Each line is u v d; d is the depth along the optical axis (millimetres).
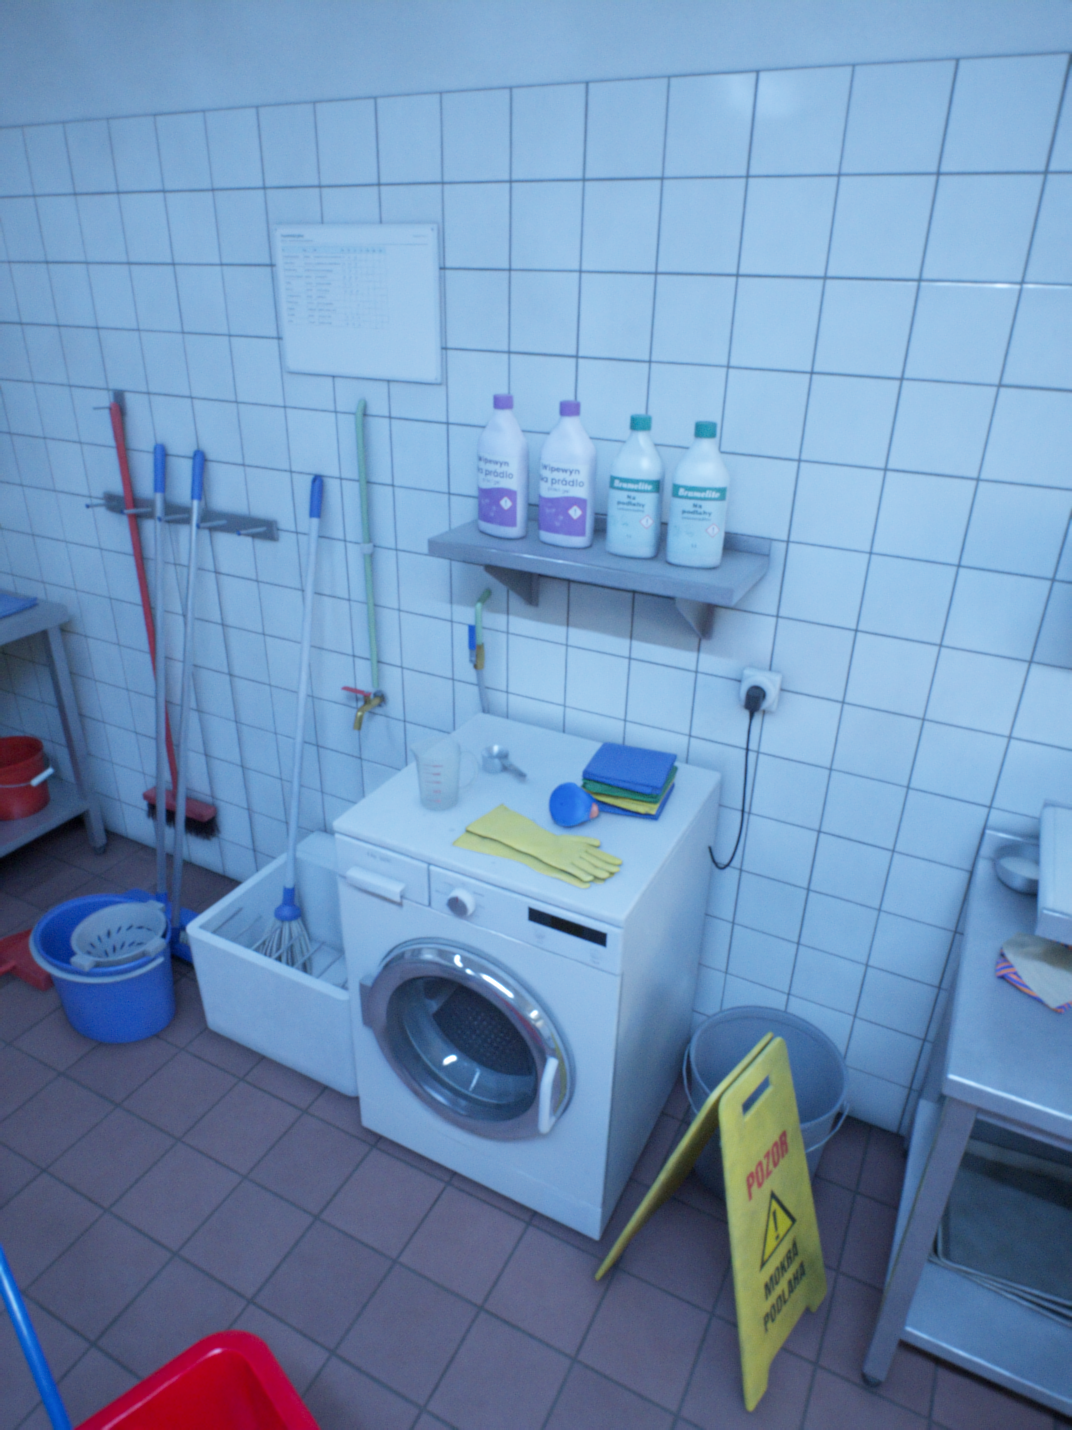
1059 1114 1217
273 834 2770
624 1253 1856
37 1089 2190
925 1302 1576
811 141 1447
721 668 1875
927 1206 1410
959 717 1690
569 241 1684
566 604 1986
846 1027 2074
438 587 2128
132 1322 1709
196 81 1917
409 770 1914
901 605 1661
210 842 2939
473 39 1629
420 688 2273
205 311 2132
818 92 1418
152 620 2610
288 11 1766
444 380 1914
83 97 2065
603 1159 1749
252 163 1924
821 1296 1765
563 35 1559
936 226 1415
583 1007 1614
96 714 2959
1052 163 1319
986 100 1326
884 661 1715
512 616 2063
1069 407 1425
